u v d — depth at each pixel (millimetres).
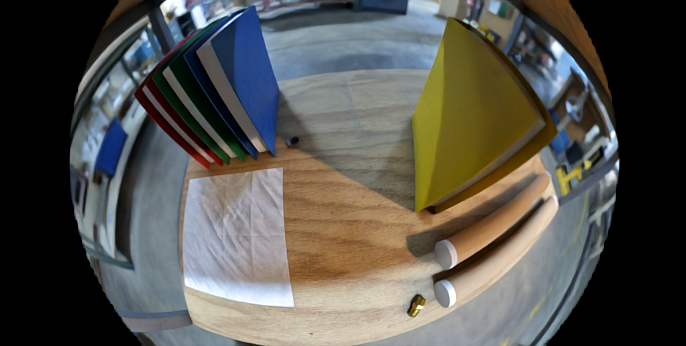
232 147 350
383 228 332
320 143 435
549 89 1570
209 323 181
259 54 344
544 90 1397
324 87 547
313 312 243
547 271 288
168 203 542
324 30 1384
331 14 1755
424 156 345
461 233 278
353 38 1260
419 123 402
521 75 113
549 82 1958
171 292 315
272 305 243
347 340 208
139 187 559
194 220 319
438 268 281
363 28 1420
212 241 300
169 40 242
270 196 364
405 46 1217
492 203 344
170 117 225
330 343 203
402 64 1042
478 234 257
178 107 211
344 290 269
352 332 219
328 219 343
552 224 431
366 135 447
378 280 279
